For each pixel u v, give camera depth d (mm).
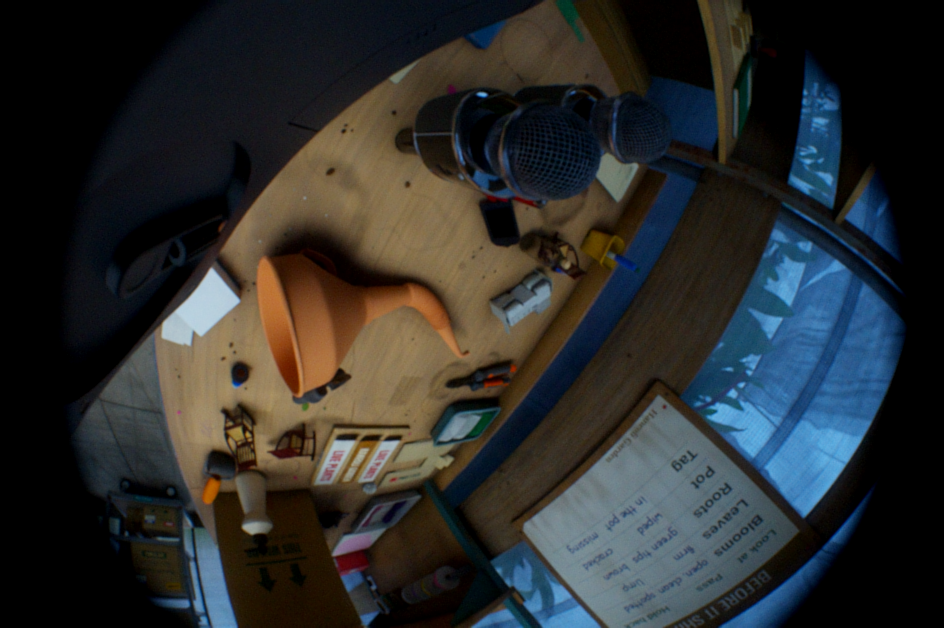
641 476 489
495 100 128
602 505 528
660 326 550
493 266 468
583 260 621
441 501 801
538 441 702
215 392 276
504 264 480
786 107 274
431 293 397
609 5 310
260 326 285
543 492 651
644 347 568
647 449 499
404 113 247
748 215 411
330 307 218
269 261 192
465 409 644
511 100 132
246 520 295
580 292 659
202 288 194
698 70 363
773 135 330
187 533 997
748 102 299
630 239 587
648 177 565
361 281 345
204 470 283
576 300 663
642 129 130
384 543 975
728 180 446
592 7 311
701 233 500
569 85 150
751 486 308
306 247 275
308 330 197
